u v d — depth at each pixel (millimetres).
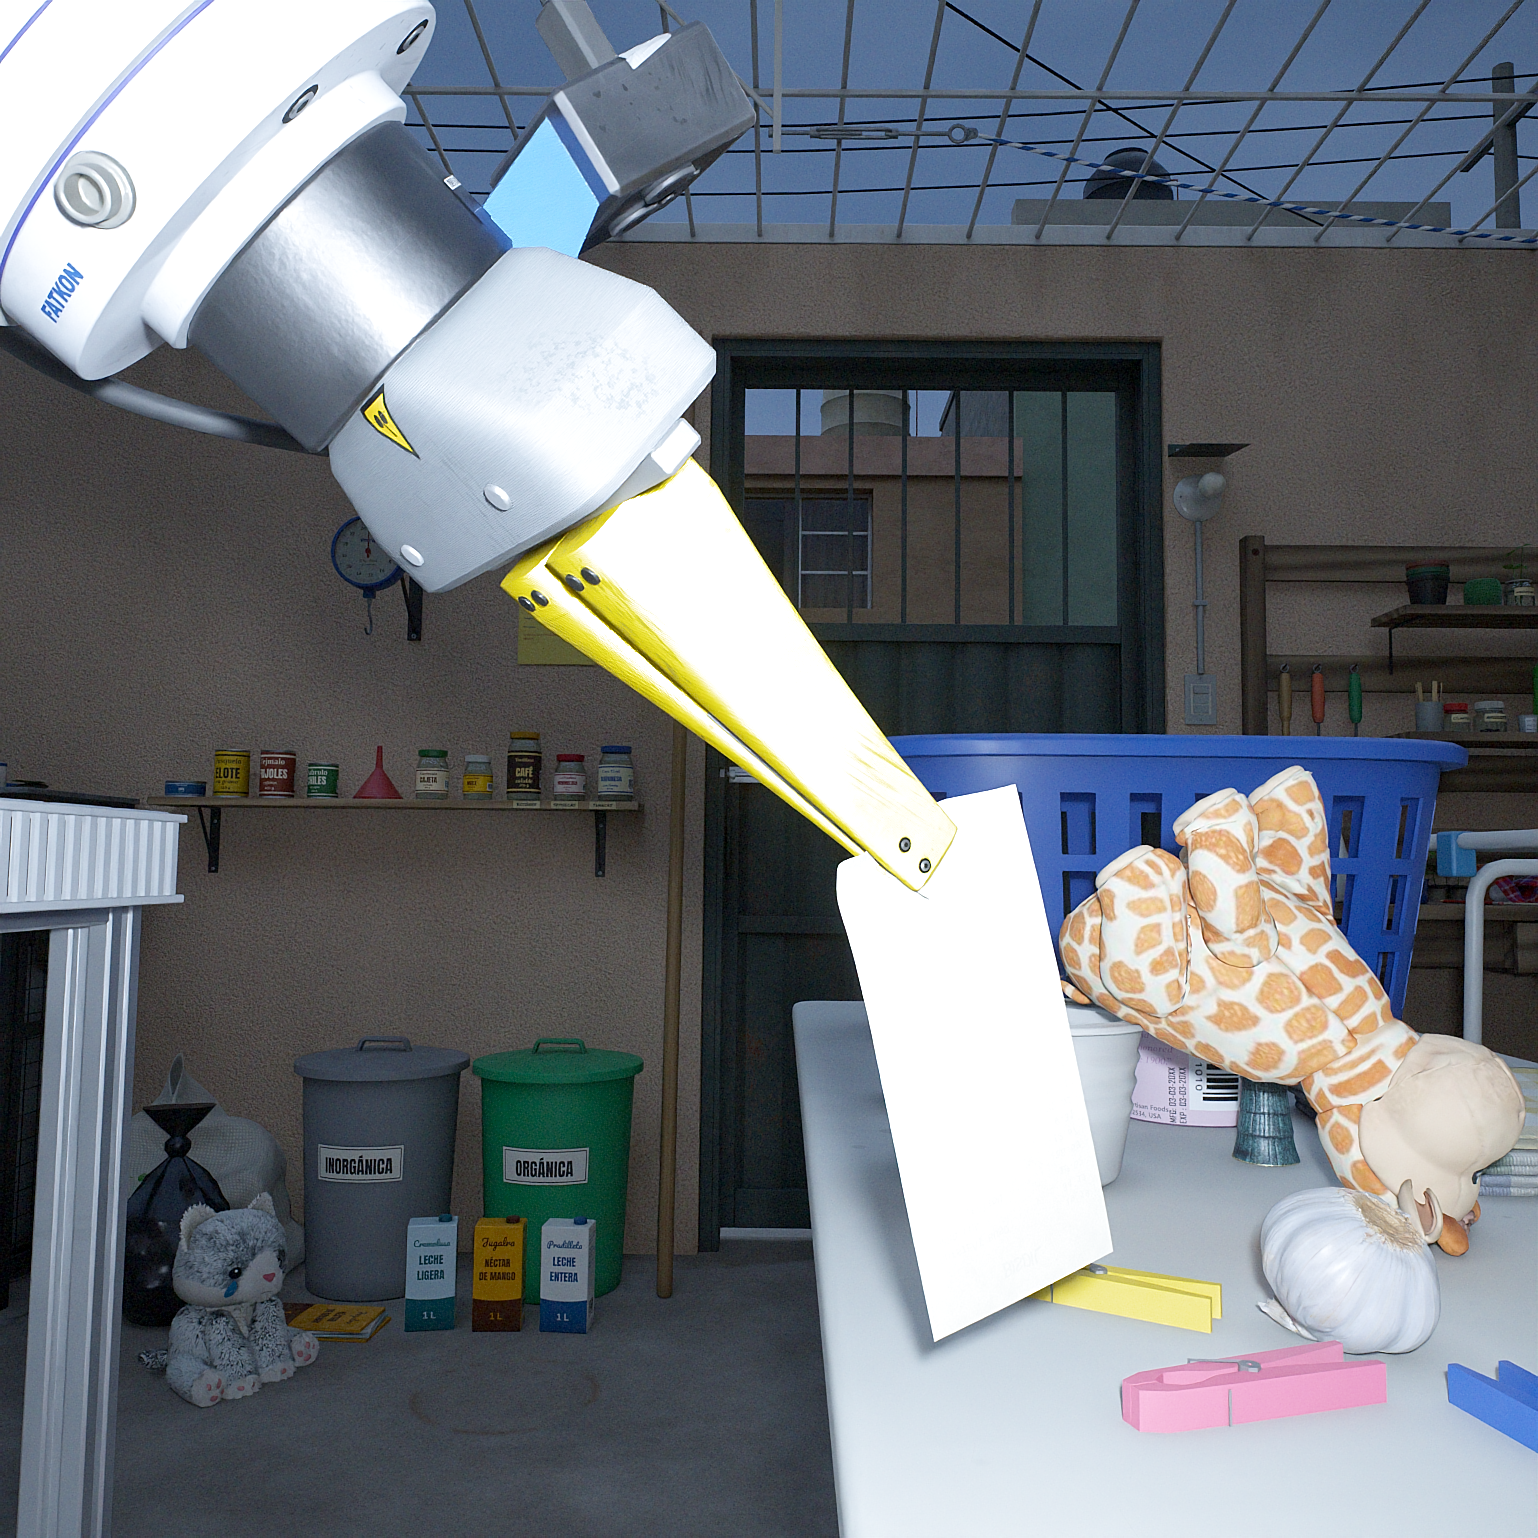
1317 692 2939
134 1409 2057
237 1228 2167
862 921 306
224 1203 2522
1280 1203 391
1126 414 3167
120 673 3023
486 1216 2646
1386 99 2495
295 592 3036
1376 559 2999
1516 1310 415
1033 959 324
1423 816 979
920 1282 437
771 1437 1983
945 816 309
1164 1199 550
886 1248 475
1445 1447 316
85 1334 637
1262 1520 279
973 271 3086
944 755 952
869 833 295
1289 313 3072
